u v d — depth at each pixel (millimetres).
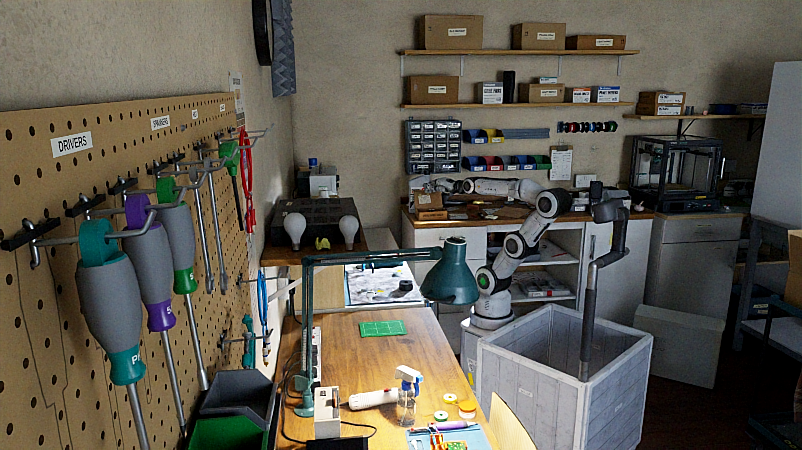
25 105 363
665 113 3548
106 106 442
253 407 748
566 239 3561
